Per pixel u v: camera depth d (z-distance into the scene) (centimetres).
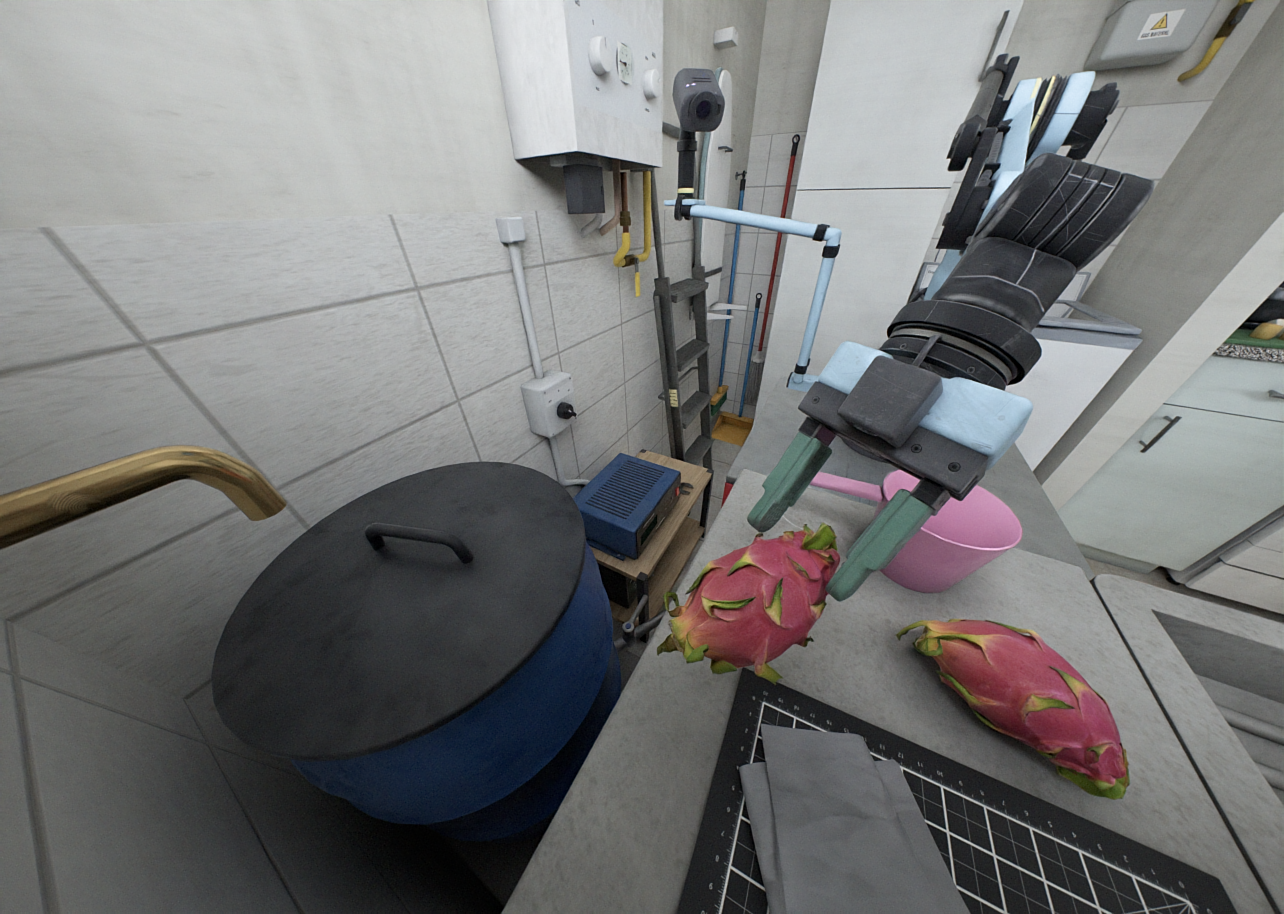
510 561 37.9
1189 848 20.1
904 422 15.7
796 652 30.9
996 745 24.8
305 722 25.8
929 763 23.9
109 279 29.5
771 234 174.8
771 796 21.8
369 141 43.0
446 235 54.5
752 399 218.0
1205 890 18.6
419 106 46.5
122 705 32.2
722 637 20.2
